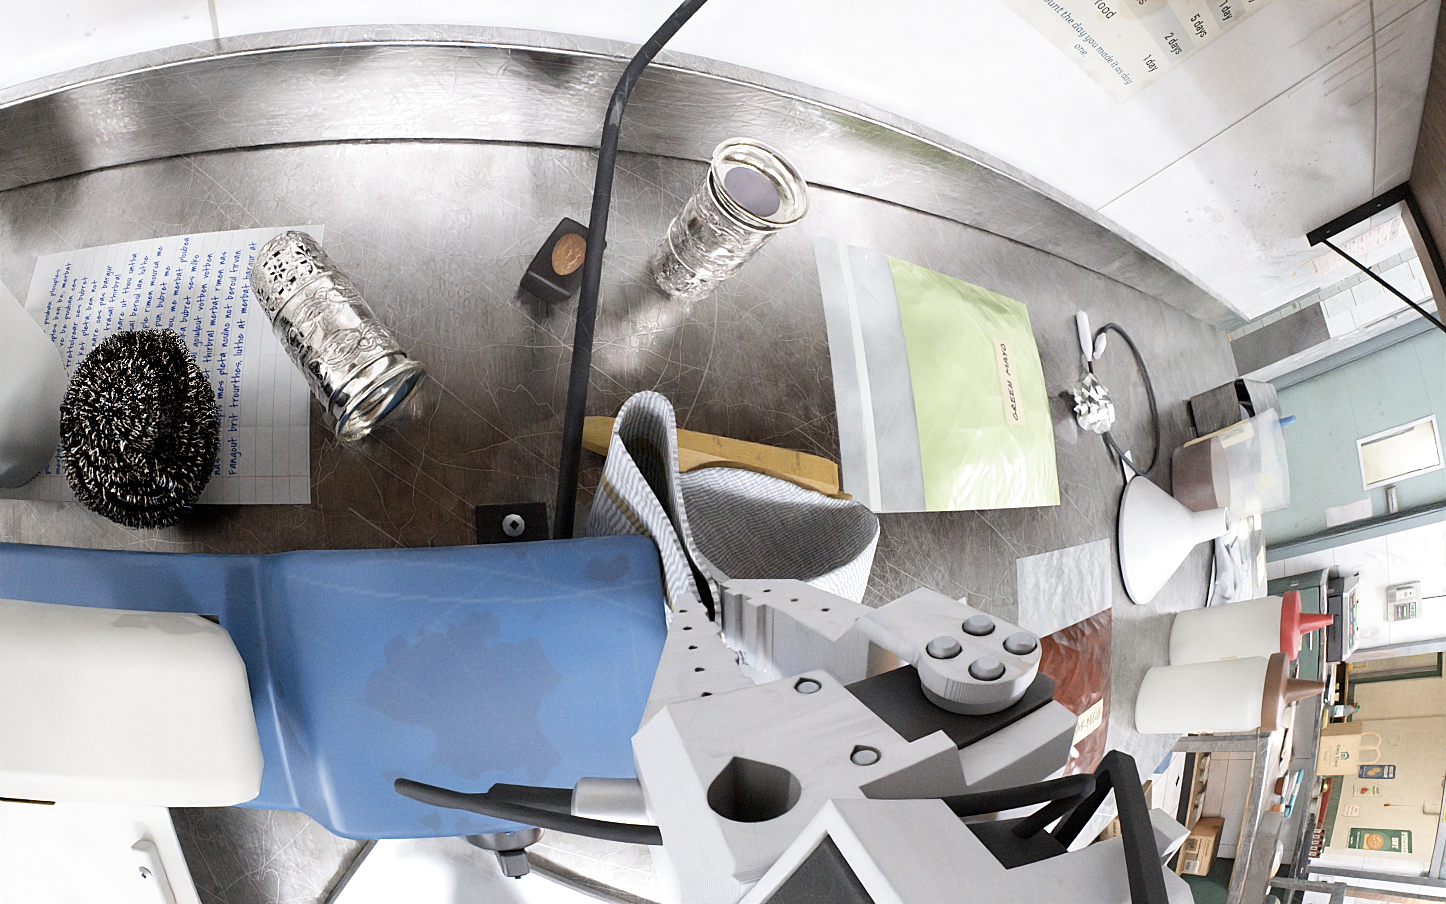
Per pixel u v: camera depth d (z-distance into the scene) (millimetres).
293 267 205
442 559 154
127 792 78
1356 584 1104
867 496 307
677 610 143
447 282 263
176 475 164
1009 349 356
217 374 217
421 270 260
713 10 235
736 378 298
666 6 231
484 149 287
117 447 147
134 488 154
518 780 143
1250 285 569
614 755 153
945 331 342
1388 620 918
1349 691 2269
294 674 134
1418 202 188
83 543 175
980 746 70
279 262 204
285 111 228
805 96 277
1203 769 1754
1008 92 278
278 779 137
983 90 280
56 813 94
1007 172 339
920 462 326
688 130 299
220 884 152
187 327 216
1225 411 489
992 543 333
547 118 278
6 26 108
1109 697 330
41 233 191
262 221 240
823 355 321
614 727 155
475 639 151
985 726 73
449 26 218
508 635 154
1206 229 416
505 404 258
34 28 119
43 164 182
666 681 108
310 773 129
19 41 120
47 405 164
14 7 103
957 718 77
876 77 280
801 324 321
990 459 328
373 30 206
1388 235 319
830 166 337
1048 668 316
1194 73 210
